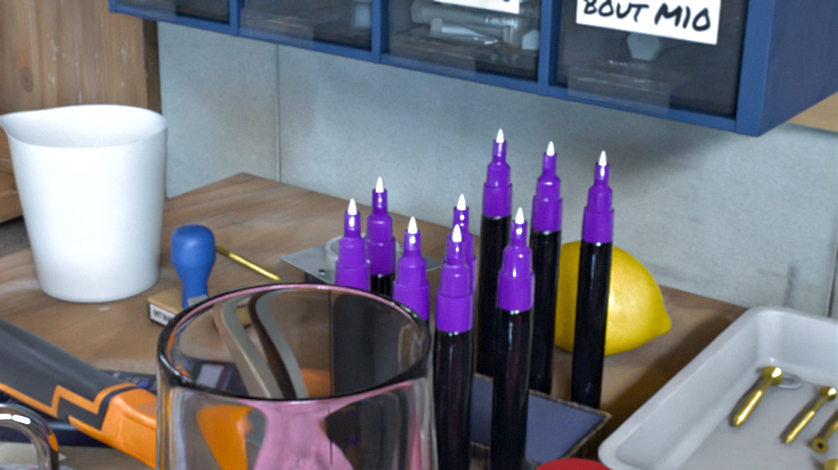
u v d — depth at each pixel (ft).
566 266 2.298
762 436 2.102
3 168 3.338
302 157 3.270
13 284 2.645
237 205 3.109
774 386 2.266
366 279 1.819
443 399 1.769
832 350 2.273
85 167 2.431
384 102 3.063
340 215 3.058
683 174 2.652
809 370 2.298
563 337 2.311
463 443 1.798
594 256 2.053
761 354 2.325
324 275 2.487
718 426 2.130
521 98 2.833
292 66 3.203
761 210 2.573
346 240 1.801
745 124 1.876
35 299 2.578
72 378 1.870
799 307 2.584
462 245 1.704
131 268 2.566
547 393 2.200
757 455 2.046
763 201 2.565
